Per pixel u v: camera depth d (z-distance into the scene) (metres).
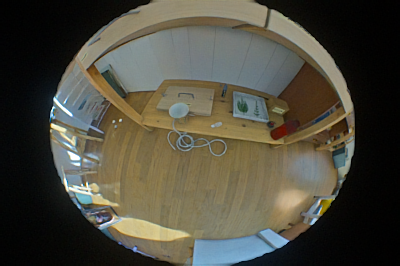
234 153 0.569
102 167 0.471
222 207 0.417
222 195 0.456
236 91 0.587
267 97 0.581
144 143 0.589
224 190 0.470
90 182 0.350
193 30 0.249
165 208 0.403
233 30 0.218
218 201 0.438
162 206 0.408
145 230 0.254
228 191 0.467
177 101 0.505
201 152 0.572
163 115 0.500
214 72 0.560
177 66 0.535
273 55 0.291
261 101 0.553
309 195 0.303
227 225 0.339
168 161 0.545
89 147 0.531
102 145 0.559
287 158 0.535
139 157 0.545
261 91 0.626
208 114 0.479
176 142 0.597
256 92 0.596
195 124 0.477
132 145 0.579
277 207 0.358
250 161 0.544
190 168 0.530
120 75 0.562
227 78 0.593
